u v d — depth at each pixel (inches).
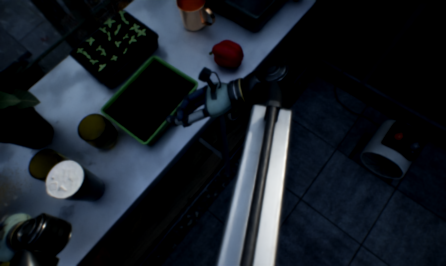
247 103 23.31
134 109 29.91
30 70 43.59
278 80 20.57
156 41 33.49
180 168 48.69
